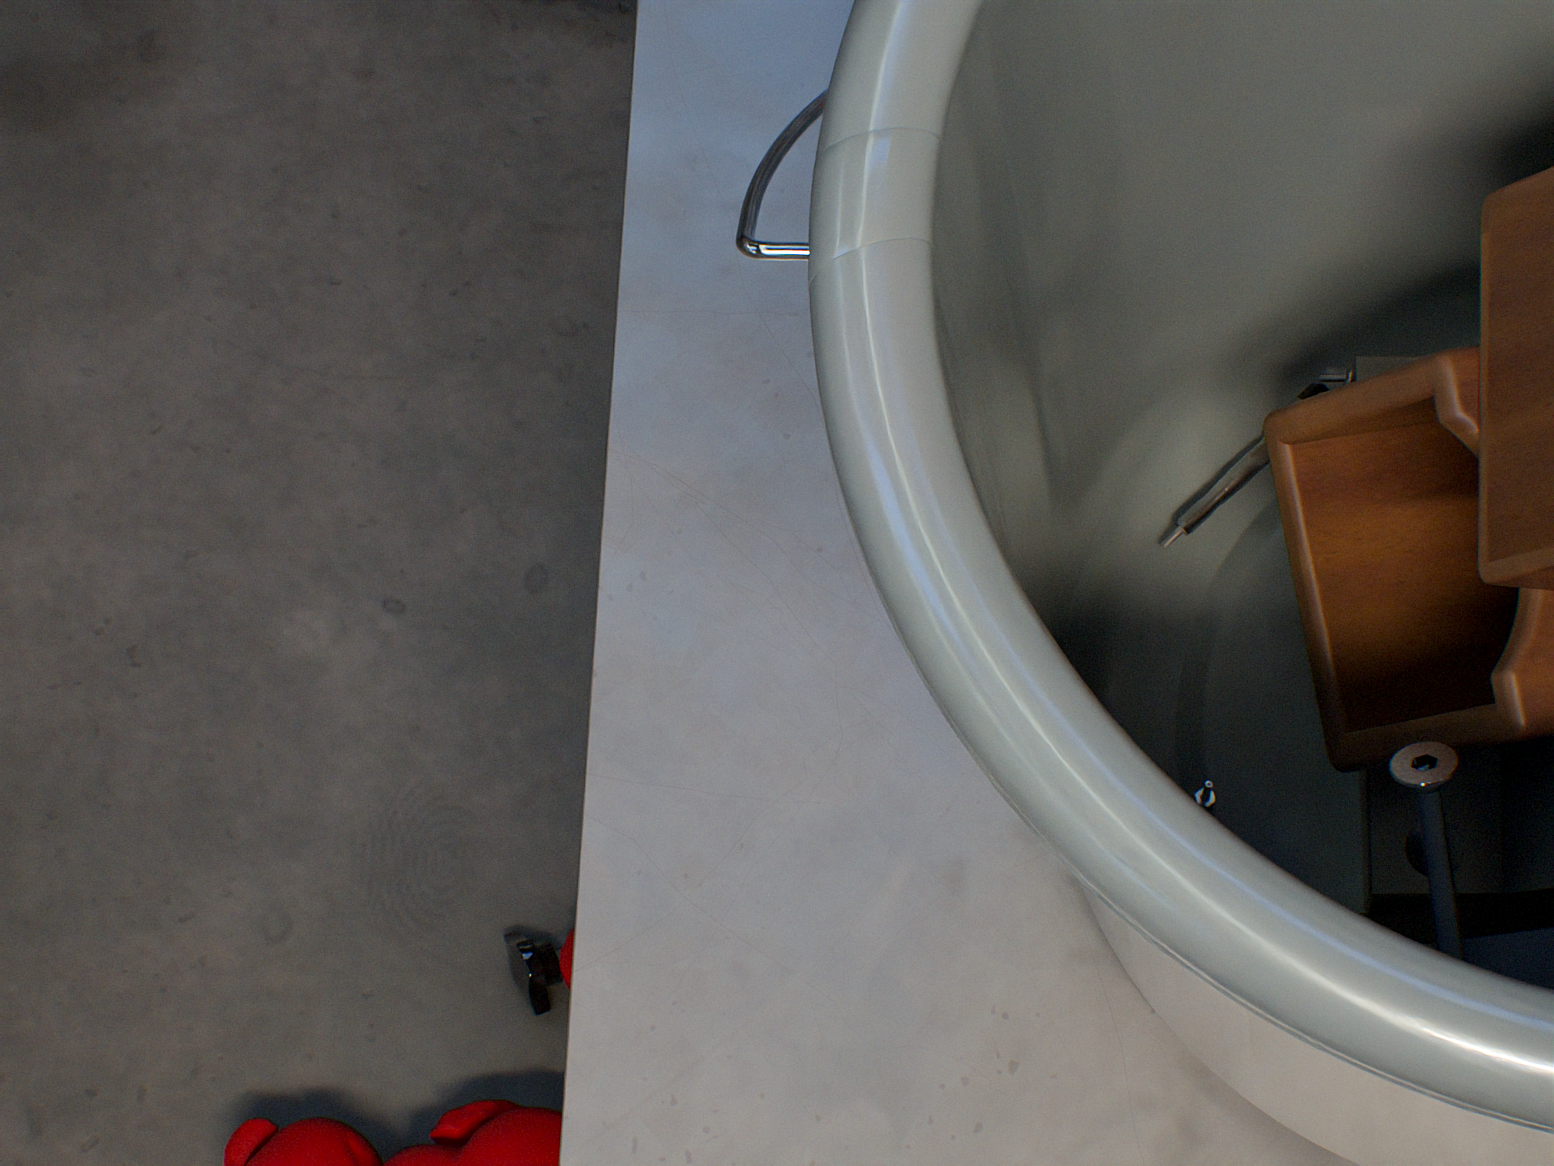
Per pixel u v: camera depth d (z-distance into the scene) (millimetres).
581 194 1922
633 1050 910
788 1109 904
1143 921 642
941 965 912
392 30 1954
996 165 738
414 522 1874
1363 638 879
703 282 968
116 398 1901
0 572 1877
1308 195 889
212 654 1859
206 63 1954
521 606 1858
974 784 925
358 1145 1720
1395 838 896
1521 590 821
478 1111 1725
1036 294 800
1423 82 863
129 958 1815
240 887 1823
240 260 1920
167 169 1937
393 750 1840
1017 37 724
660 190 976
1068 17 745
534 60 1945
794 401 957
